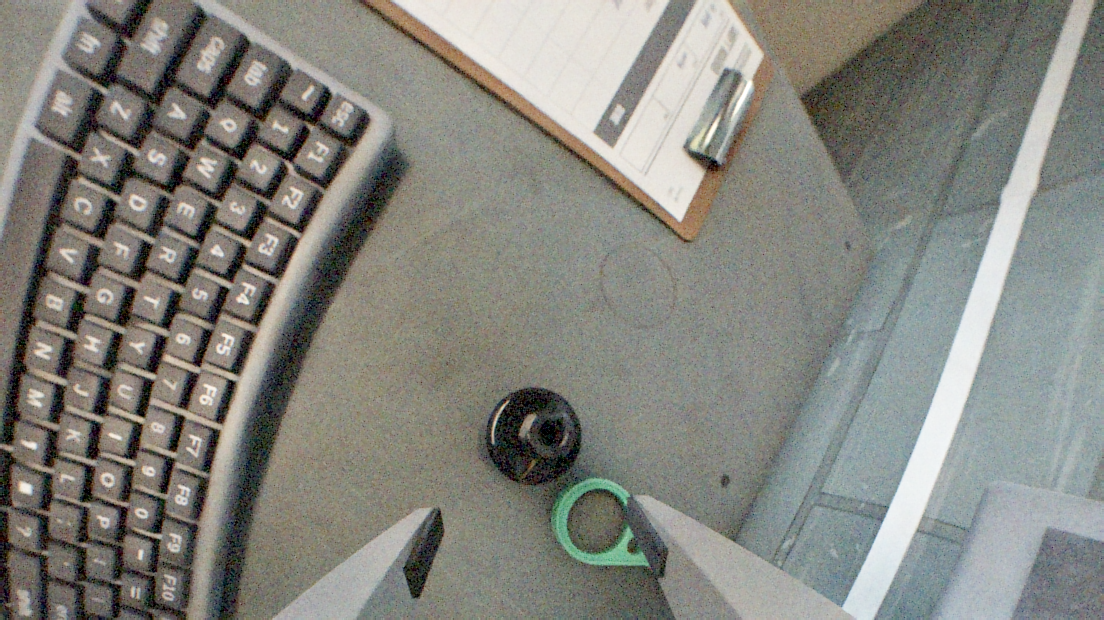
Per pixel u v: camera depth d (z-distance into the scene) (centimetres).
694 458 28.7
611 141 14.9
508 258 16.4
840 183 23.4
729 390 27.7
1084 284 13.9
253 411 12.4
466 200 13.8
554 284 18.3
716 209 20.2
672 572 8.0
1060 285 15.1
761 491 33.7
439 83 10.0
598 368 22.1
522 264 16.9
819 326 29.4
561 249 17.5
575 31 10.7
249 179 7.8
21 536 7.7
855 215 25.8
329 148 8.6
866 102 37.8
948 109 24.2
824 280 27.5
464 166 12.8
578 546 26.8
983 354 19.4
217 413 11.0
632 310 21.3
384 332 15.2
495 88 11.0
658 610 33.0
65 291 6.0
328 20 6.7
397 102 9.8
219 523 13.1
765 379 29.0
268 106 6.9
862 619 22.9
